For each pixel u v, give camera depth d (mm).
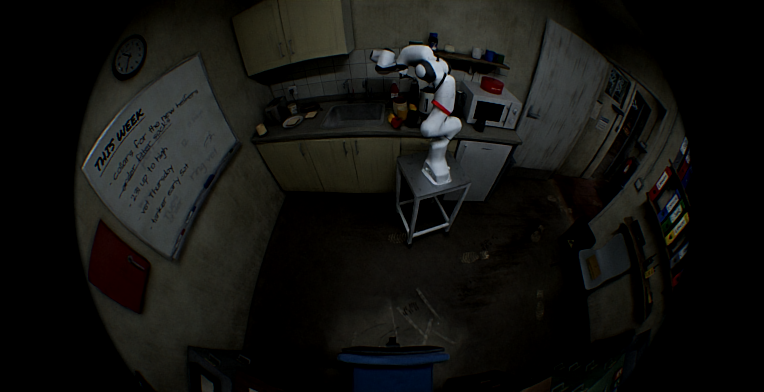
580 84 987
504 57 1199
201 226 923
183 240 701
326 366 1061
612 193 1868
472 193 1850
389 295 1455
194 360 429
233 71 1034
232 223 1260
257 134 1486
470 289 1425
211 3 459
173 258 635
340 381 980
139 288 273
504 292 1356
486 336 1138
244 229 1411
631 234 550
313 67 1456
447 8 968
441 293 1434
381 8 1032
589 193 1939
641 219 497
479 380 752
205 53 681
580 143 1661
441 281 1500
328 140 1466
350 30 1126
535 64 1145
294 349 1132
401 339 1214
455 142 1392
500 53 1180
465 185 1190
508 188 2096
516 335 1079
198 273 829
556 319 1049
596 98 1024
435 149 1075
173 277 599
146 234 442
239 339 1044
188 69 589
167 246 595
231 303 1095
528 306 1221
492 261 1560
